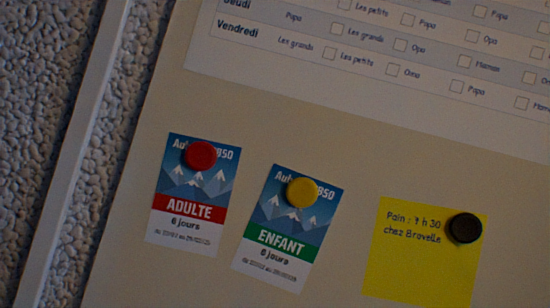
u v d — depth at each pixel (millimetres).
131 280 656
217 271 651
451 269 635
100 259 658
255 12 647
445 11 634
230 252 650
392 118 638
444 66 635
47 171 671
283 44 645
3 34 674
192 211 651
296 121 645
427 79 636
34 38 672
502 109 631
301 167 645
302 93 644
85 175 668
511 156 631
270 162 647
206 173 650
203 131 651
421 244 637
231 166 649
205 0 650
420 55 636
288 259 645
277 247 646
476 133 633
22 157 673
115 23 655
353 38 641
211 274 651
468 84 633
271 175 646
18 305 662
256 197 648
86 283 669
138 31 664
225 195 649
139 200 656
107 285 658
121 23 655
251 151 648
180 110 653
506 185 631
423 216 637
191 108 652
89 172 668
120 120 666
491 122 632
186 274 653
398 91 638
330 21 642
